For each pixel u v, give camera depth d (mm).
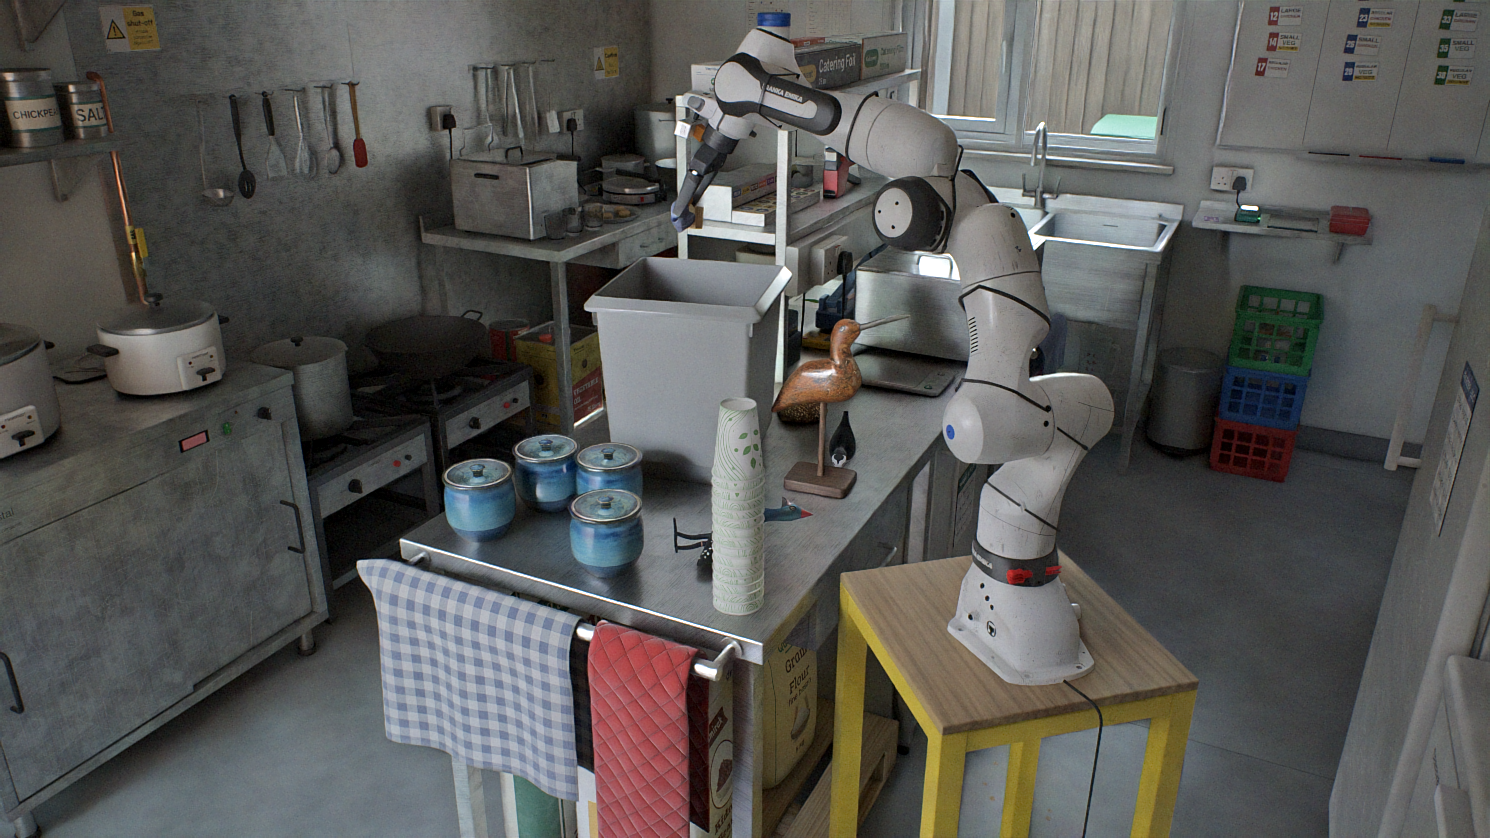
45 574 2322
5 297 2736
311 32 3432
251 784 2606
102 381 2724
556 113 4636
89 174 2874
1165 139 4363
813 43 2875
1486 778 1432
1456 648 1708
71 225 2855
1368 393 4323
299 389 3183
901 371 2626
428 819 2505
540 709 1707
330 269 3668
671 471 2078
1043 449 1476
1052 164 4563
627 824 1710
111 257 2968
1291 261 4285
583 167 4882
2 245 2708
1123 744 2772
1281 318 3982
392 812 2525
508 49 4288
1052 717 1457
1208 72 4191
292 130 3431
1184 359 4326
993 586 1546
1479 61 3799
